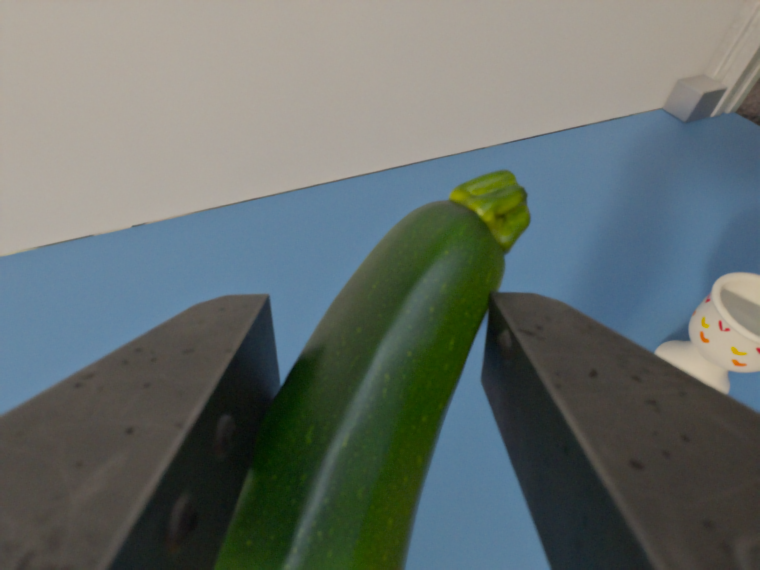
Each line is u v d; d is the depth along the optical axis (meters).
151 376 0.064
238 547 0.070
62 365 0.272
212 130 0.323
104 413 0.056
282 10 0.281
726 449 0.051
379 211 0.373
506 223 0.104
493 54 0.364
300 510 0.071
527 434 0.071
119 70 0.272
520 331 0.077
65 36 0.250
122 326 0.291
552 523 0.060
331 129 0.360
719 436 0.053
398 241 0.095
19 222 0.321
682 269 0.330
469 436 0.244
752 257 0.340
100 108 0.284
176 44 0.273
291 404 0.082
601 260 0.336
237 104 0.316
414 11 0.313
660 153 0.436
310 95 0.331
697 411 0.057
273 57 0.301
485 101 0.397
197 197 0.360
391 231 0.102
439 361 0.086
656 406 0.058
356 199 0.383
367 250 0.341
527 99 0.414
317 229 0.357
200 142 0.326
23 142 0.282
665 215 0.372
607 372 0.065
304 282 0.319
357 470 0.075
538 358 0.069
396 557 0.076
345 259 0.335
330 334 0.088
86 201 0.328
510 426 0.080
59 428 0.054
